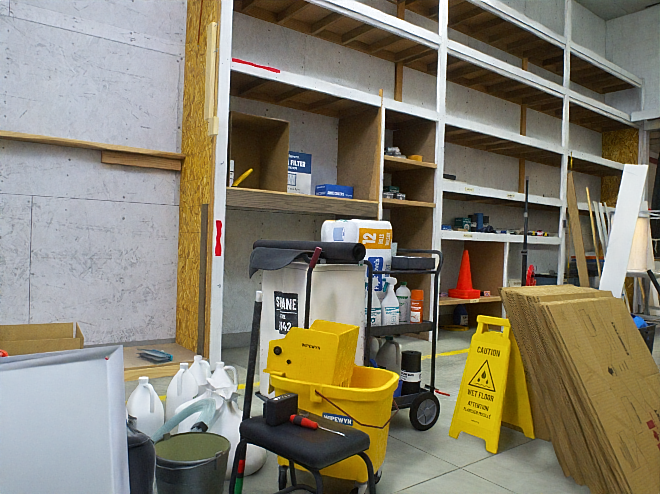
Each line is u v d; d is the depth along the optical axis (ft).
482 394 8.087
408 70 18.706
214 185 11.985
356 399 5.845
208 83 11.983
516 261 23.167
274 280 8.573
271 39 15.225
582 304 7.349
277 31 15.341
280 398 5.153
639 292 26.333
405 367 8.787
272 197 12.927
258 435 4.959
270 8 14.879
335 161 16.794
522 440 8.249
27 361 2.767
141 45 12.945
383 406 6.156
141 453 4.565
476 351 8.400
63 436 2.832
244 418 5.325
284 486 6.356
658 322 22.712
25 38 11.377
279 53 15.405
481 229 19.217
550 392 7.084
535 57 22.805
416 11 18.724
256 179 14.562
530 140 19.805
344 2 14.134
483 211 21.601
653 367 7.637
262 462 6.807
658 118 25.582
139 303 13.114
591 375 6.577
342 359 6.347
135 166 12.960
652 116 24.124
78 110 12.108
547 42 21.731
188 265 13.053
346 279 7.848
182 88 13.631
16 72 11.296
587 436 6.509
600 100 27.670
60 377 2.868
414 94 18.924
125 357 11.806
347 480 6.681
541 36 20.277
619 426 6.370
